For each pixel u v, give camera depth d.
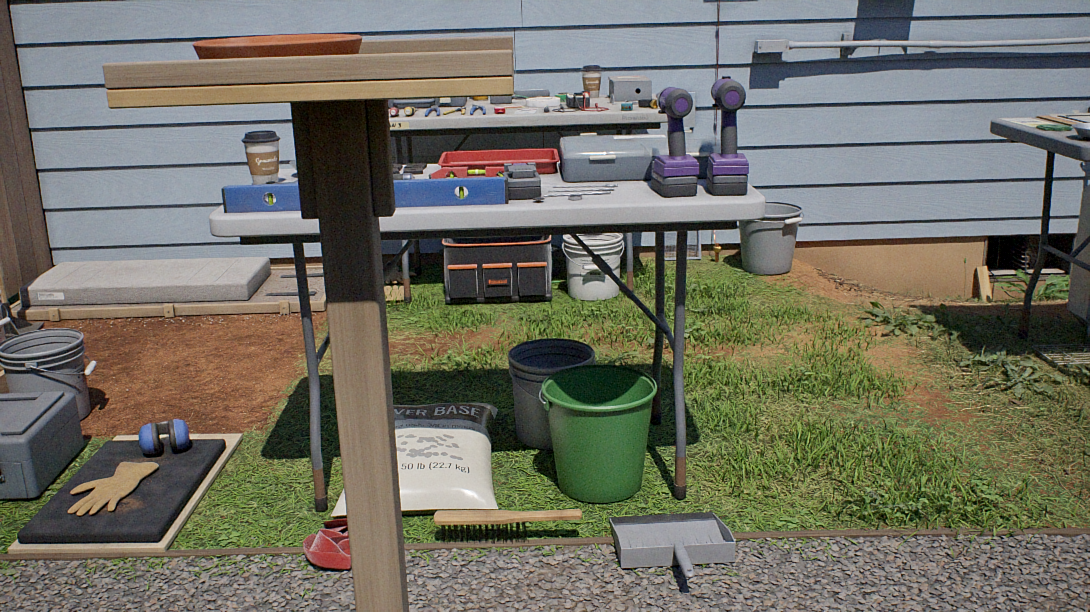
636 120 3.670
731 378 3.053
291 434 2.821
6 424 2.513
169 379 3.256
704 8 4.210
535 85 4.295
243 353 3.477
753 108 4.346
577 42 4.244
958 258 4.583
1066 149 2.769
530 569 2.128
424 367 3.297
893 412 2.849
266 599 2.046
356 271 0.934
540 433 2.663
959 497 2.370
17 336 2.965
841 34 4.256
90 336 3.698
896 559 2.122
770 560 2.135
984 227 4.524
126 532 2.231
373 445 0.987
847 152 4.410
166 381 3.240
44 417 2.551
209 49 0.840
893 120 4.369
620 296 3.988
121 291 3.937
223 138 4.334
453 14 4.197
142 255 4.483
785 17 4.224
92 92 4.266
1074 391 2.943
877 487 2.430
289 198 2.127
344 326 0.950
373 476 0.997
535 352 2.802
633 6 4.202
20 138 4.219
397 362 3.349
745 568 2.108
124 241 4.456
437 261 4.538
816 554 2.161
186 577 2.132
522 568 2.138
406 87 0.782
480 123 3.662
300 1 4.173
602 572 2.119
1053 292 4.173
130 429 2.885
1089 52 4.292
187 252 4.484
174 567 2.180
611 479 2.362
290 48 0.829
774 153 4.405
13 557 2.215
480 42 1.013
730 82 2.102
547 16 4.206
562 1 4.192
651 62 4.269
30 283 3.986
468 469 2.413
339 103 0.887
